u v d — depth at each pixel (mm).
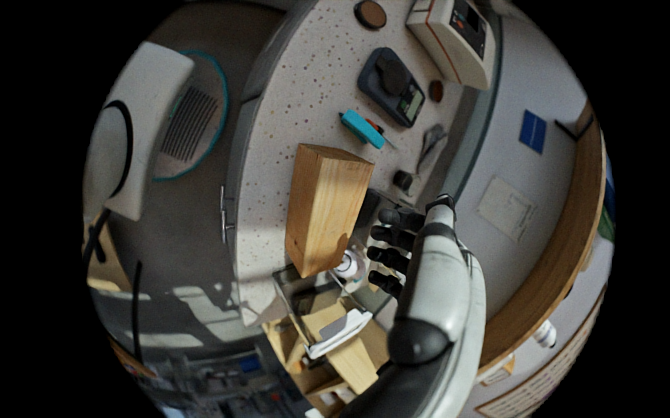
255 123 181
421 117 378
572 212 143
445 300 60
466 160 493
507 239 391
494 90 346
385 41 194
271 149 217
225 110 518
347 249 498
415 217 178
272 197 261
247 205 238
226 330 1608
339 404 825
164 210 651
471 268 87
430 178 590
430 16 126
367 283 809
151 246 627
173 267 830
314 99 210
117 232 319
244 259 284
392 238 209
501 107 347
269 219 279
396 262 201
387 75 206
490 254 436
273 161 229
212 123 508
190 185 739
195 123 449
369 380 471
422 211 619
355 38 169
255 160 210
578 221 106
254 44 503
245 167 206
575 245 102
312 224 227
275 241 313
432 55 250
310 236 237
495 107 366
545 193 271
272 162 229
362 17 135
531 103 236
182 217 777
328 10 113
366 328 725
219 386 1738
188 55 213
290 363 941
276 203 272
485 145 431
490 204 435
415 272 81
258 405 3416
